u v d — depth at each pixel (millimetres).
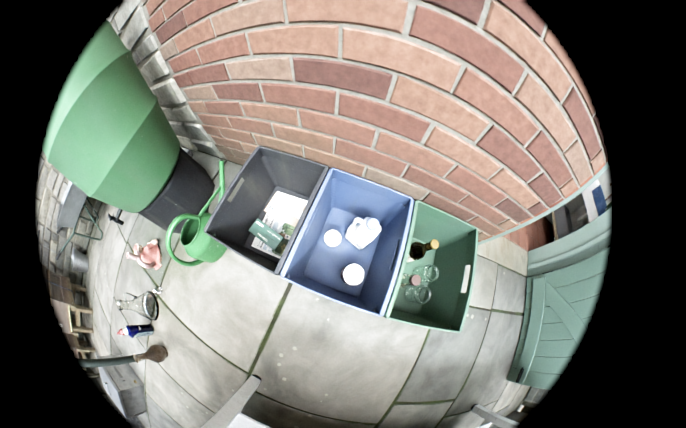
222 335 543
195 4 114
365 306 462
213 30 208
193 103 496
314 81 315
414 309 589
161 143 410
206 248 567
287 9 164
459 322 348
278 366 504
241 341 540
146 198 418
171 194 542
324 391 454
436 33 130
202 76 357
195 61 300
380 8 131
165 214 559
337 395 444
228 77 356
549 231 671
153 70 312
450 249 578
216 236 507
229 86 387
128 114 221
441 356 483
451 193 431
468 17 71
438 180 418
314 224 568
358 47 213
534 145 153
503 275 604
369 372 490
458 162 333
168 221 590
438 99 236
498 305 537
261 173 669
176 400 290
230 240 596
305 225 467
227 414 193
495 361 380
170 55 262
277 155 594
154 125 351
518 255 637
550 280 322
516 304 509
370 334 564
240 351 520
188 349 485
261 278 657
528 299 466
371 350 534
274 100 400
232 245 535
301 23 194
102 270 551
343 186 608
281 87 354
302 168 612
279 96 383
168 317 539
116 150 223
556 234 482
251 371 486
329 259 685
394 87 263
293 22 194
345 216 758
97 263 561
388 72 241
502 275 605
